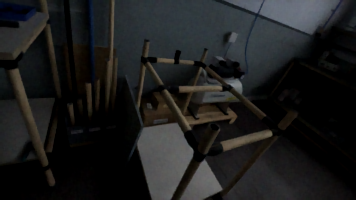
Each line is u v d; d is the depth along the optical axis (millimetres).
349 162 1735
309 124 1995
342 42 2209
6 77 889
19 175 809
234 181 786
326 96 2398
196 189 852
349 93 2166
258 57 1831
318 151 1749
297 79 2689
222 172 1176
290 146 1683
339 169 1583
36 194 766
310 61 2119
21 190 759
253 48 1696
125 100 1109
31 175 826
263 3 1390
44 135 797
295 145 1724
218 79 861
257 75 2054
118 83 1234
